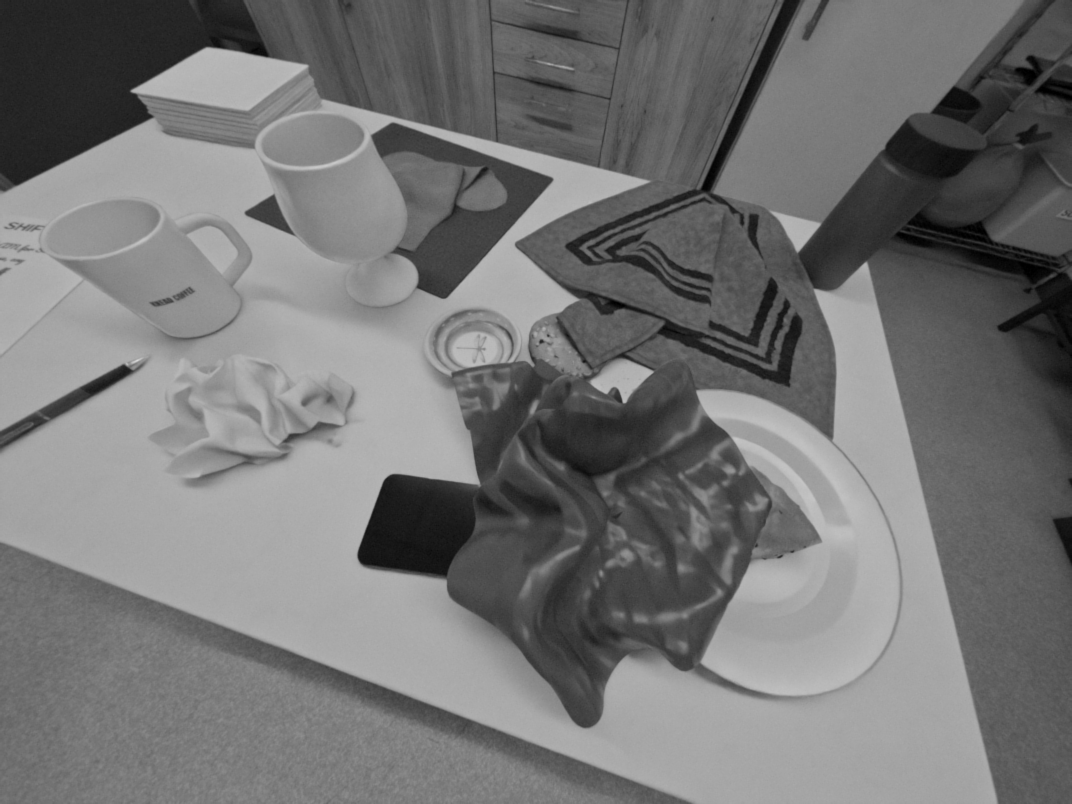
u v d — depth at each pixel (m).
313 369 0.336
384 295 0.373
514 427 0.308
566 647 0.207
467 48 1.357
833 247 0.413
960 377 1.391
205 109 0.468
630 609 0.223
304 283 0.388
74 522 0.257
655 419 0.272
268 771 0.708
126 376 0.317
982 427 1.279
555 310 0.399
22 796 0.666
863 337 0.418
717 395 0.335
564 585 0.224
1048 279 1.626
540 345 0.359
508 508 0.241
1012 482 1.177
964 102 1.381
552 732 0.222
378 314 0.375
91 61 1.284
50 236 0.267
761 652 0.237
